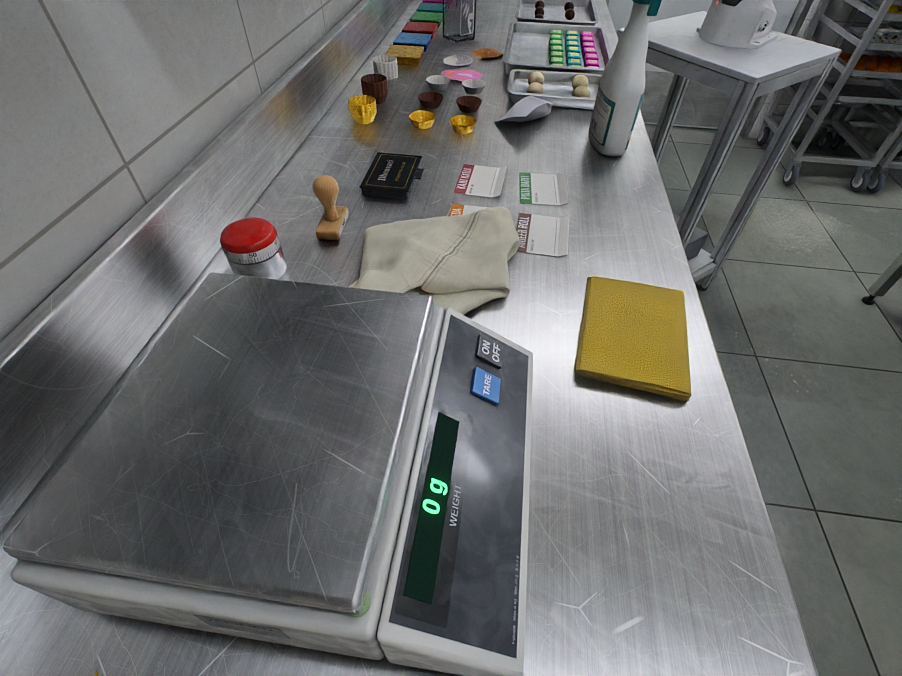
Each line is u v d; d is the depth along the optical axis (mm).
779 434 1430
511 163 771
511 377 415
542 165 769
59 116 393
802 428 1446
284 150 743
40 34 370
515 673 279
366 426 313
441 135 835
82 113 414
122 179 465
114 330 449
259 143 667
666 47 1241
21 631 320
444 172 747
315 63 818
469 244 588
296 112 769
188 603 259
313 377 340
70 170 409
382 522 283
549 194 707
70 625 323
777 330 1727
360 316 382
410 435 331
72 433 415
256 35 668
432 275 530
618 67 715
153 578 257
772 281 1914
